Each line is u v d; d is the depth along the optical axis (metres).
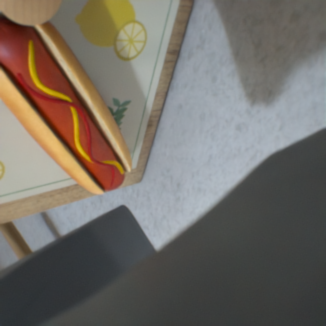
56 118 0.190
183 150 0.289
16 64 0.159
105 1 0.201
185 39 0.263
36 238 0.630
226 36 0.235
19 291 0.079
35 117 0.181
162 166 0.314
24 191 0.248
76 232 0.095
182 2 0.237
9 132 0.212
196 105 0.268
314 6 0.189
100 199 0.417
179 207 0.308
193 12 0.252
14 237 0.521
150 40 0.238
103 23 0.208
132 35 0.226
